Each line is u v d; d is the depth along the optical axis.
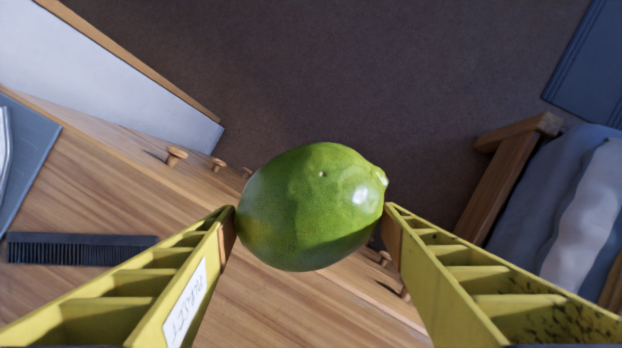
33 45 0.433
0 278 0.341
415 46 1.174
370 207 0.133
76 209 0.339
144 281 0.094
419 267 0.107
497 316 0.078
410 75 1.169
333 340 0.314
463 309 0.077
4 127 0.339
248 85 1.210
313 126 1.184
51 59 0.465
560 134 0.810
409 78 1.169
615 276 0.541
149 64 1.241
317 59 1.196
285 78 1.201
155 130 0.796
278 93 1.200
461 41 1.163
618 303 0.526
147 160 0.423
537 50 1.143
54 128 0.341
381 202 0.139
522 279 0.089
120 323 0.081
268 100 1.201
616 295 0.527
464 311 0.077
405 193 1.148
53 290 0.336
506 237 0.753
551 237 0.664
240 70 1.215
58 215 0.340
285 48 1.207
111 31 1.260
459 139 1.145
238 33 1.223
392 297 0.409
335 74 1.189
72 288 0.335
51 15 0.435
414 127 1.158
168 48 1.239
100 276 0.091
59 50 0.470
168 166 0.463
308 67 1.197
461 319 0.078
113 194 0.337
